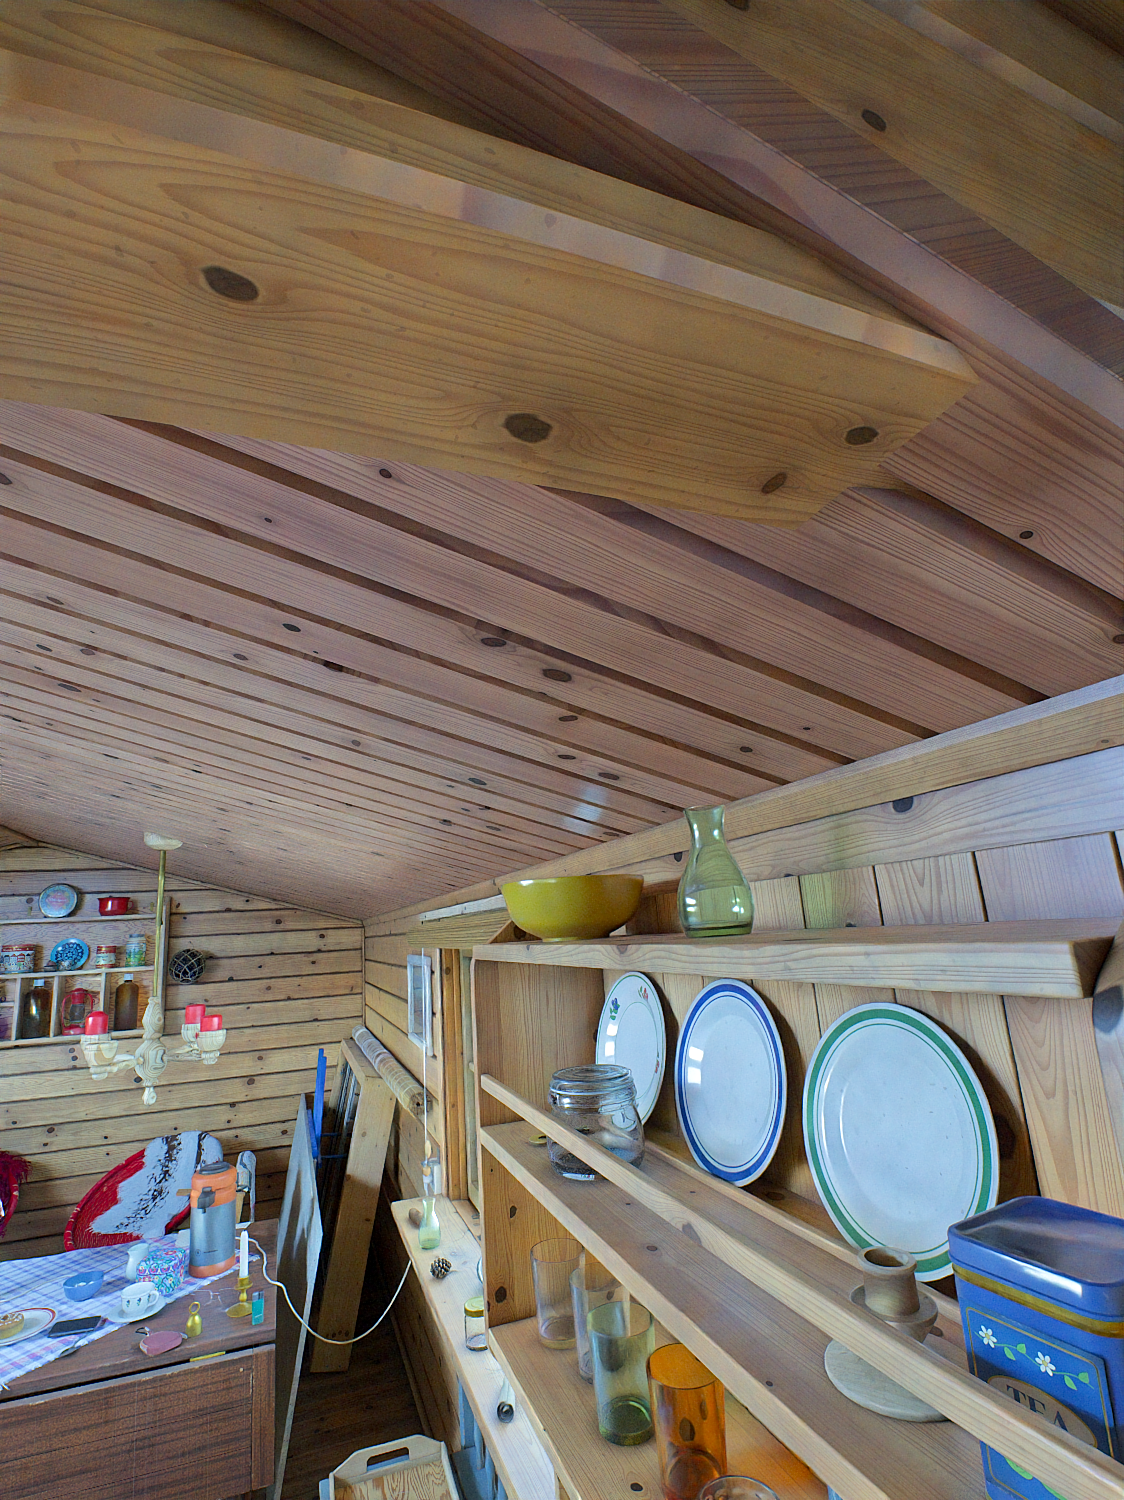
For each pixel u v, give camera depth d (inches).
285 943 171.83
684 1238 22.56
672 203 8.42
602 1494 23.89
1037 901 17.57
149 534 19.55
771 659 19.00
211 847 92.85
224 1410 64.64
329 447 10.85
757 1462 24.84
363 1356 111.41
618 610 18.54
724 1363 16.30
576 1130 26.40
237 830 72.12
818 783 25.82
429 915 85.92
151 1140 152.32
